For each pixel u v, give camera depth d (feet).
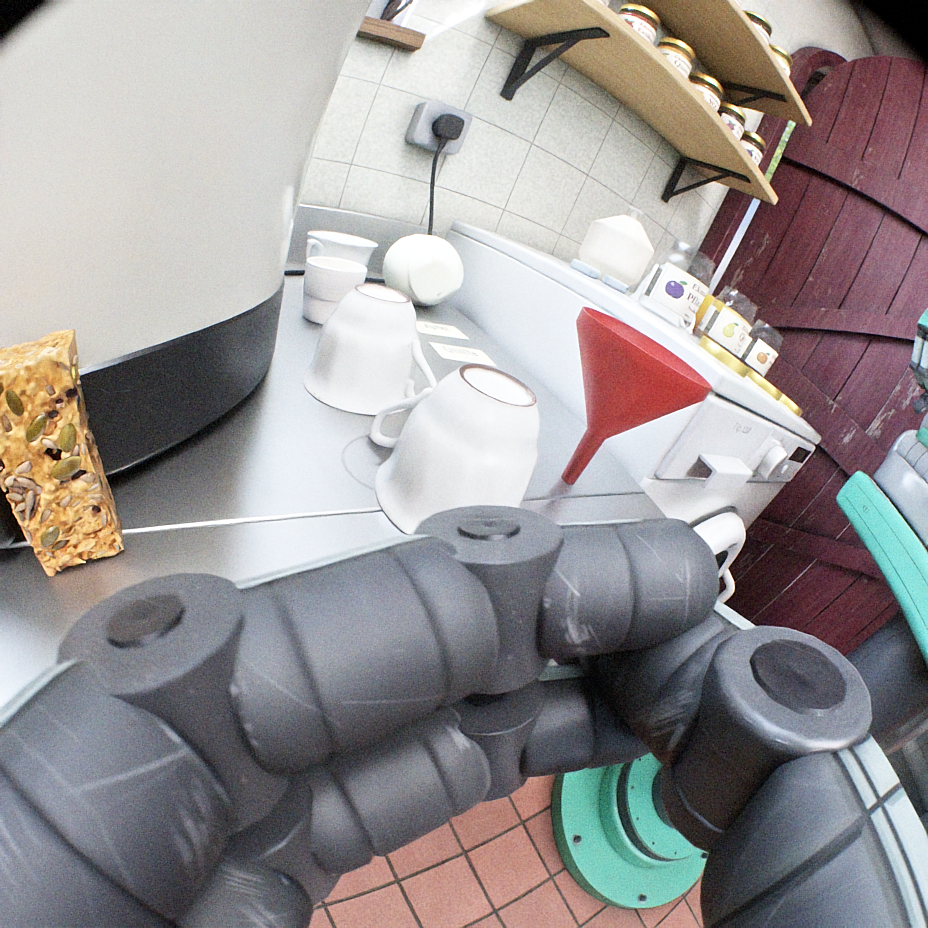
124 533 0.495
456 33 1.019
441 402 0.615
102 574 0.435
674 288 1.247
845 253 1.699
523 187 1.928
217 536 0.557
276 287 0.717
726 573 2.352
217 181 0.363
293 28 0.231
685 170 2.023
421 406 0.660
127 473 0.563
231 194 0.403
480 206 1.958
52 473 0.322
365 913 1.715
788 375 2.447
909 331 1.422
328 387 0.881
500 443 0.607
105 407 0.433
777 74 0.809
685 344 0.987
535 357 1.526
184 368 0.529
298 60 0.295
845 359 2.015
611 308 1.181
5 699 0.260
